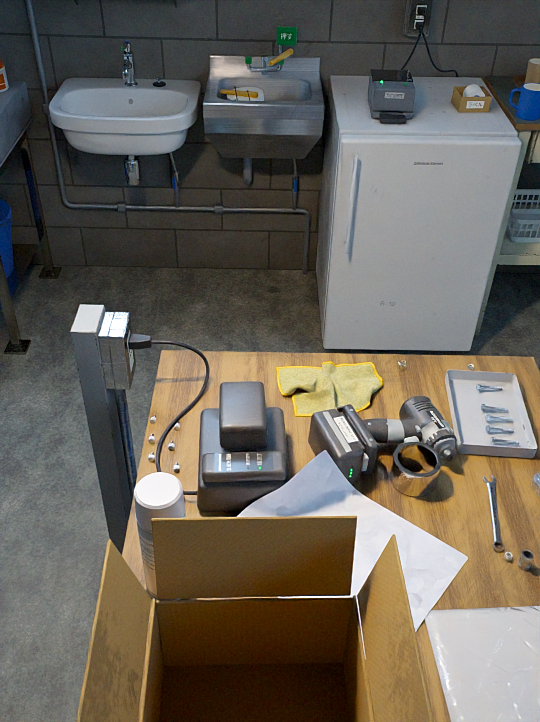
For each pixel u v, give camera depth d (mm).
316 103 2503
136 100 2734
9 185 3076
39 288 3173
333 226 2482
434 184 2374
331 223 2548
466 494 1231
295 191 3005
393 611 778
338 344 2790
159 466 1258
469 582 1098
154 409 1379
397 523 1179
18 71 2783
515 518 1194
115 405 1493
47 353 2825
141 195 3101
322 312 2866
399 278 2602
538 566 1123
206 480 1145
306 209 3116
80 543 2140
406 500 1218
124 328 1338
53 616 1957
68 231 3211
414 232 2485
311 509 1195
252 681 965
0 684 1813
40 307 3062
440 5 2633
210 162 3006
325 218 2802
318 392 1386
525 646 1020
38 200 3025
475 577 1105
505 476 1264
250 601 890
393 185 2377
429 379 1462
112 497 1591
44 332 2928
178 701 943
